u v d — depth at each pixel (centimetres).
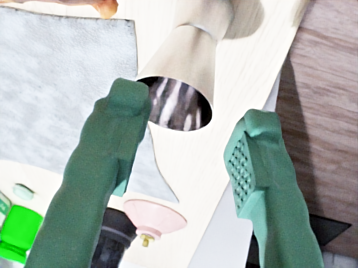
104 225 60.9
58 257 10.4
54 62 32.8
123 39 28.2
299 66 150.0
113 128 14.6
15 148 51.6
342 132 175.9
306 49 141.9
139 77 19.3
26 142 49.0
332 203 235.3
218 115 33.7
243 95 30.6
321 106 165.5
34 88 37.5
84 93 35.6
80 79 33.9
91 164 13.1
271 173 15.0
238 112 32.6
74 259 10.4
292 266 12.1
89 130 14.3
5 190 72.7
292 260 12.3
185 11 22.4
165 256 79.1
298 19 23.2
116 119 15.1
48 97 38.2
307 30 134.5
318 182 218.8
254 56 26.8
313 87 157.4
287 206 14.0
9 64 35.1
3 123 46.3
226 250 98.0
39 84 36.6
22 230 75.8
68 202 11.8
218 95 31.5
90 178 12.8
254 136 15.9
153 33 27.6
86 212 11.7
